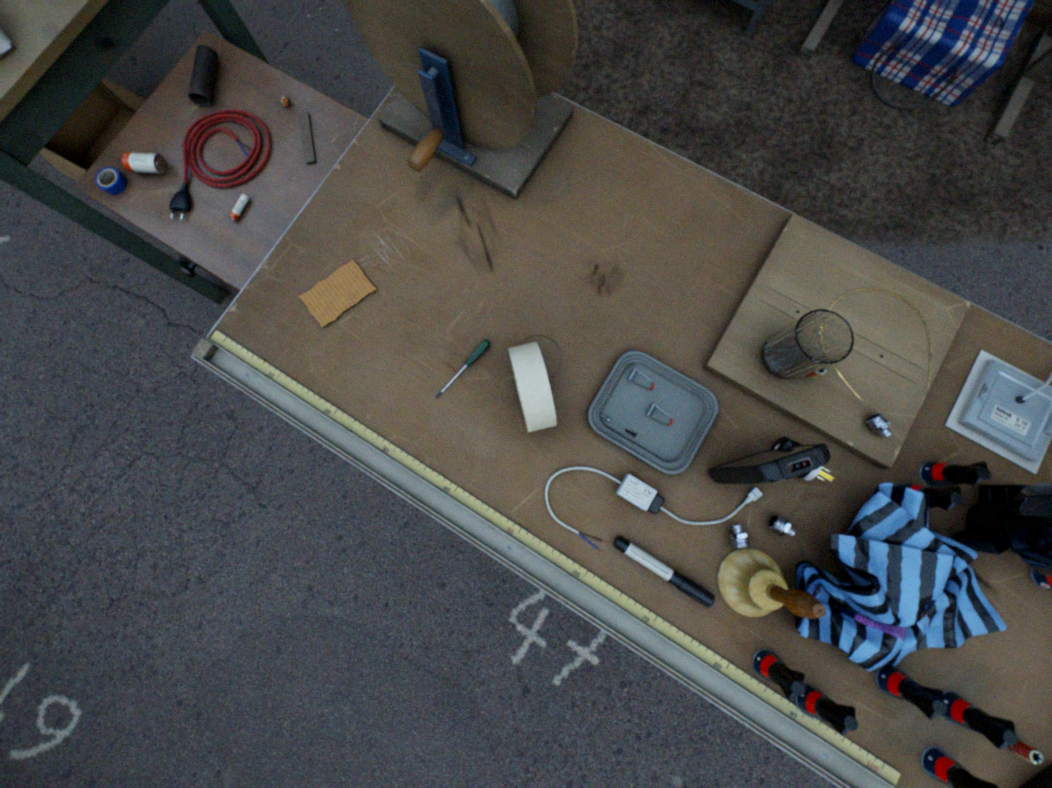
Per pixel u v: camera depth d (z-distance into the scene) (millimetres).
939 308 681
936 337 673
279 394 711
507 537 660
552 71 670
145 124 963
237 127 954
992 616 610
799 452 514
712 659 621
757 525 653
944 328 675
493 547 658
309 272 749
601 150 769
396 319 729
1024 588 626
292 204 917
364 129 793
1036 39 1602
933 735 598
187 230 915
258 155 935
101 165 950
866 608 563
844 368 670
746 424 679
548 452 682
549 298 725
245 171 928
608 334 711
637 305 718
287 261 754
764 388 669
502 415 695
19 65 831
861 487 657
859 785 589
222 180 926
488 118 671
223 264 899
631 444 670
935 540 577
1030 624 617
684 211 743
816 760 596
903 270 693
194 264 1012
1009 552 634
